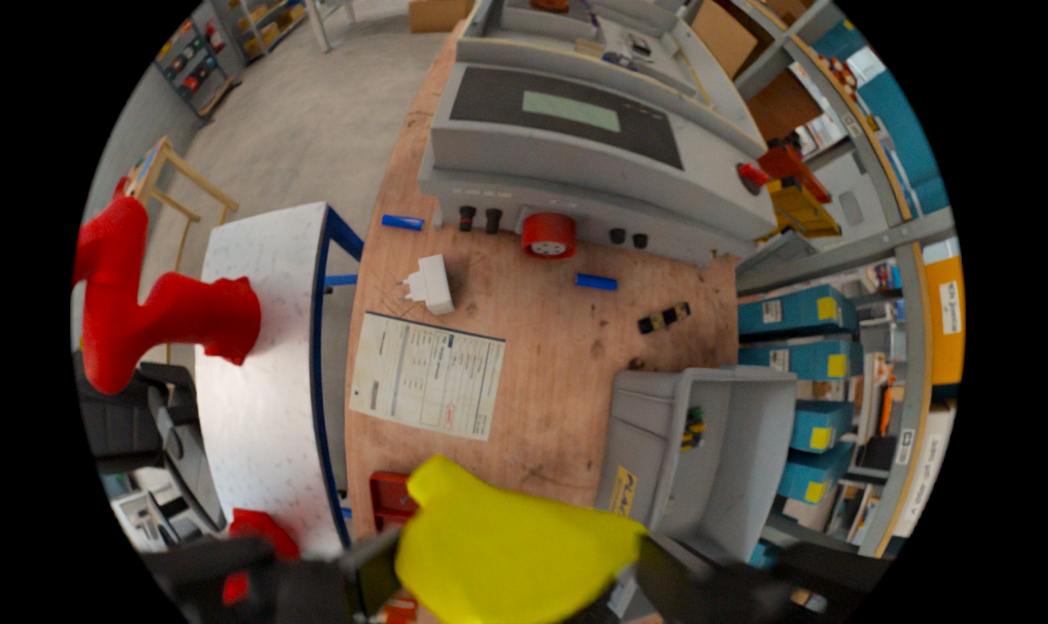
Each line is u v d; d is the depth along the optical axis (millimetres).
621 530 75
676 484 405
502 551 61
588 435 397
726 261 486
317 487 369
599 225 373
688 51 349
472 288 396
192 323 213
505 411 383
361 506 328
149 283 768
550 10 273
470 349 386
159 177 660
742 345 708
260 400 369
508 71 221
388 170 396
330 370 1059
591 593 54
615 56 233
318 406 418
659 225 319
